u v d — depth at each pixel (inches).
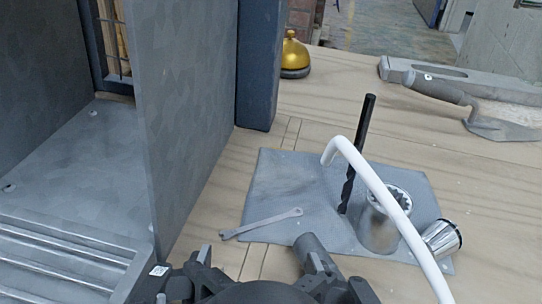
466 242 15.44
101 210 14.92
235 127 20.46
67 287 12.23
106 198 15.44
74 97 19.54
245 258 13.97
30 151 17.20
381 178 18.07
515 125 23.11
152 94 10.11
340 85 25.36
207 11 13.03
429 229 14.36
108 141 18.35
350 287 9.09
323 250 12.99
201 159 15.52
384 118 22.53
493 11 100.52
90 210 14.87
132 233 14.18
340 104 23.37
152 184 11.22
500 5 96.73
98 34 20.48
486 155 20.44
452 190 17.92
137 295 7.57
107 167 16.89
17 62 15.58
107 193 15.66
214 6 13.64
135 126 19.50
